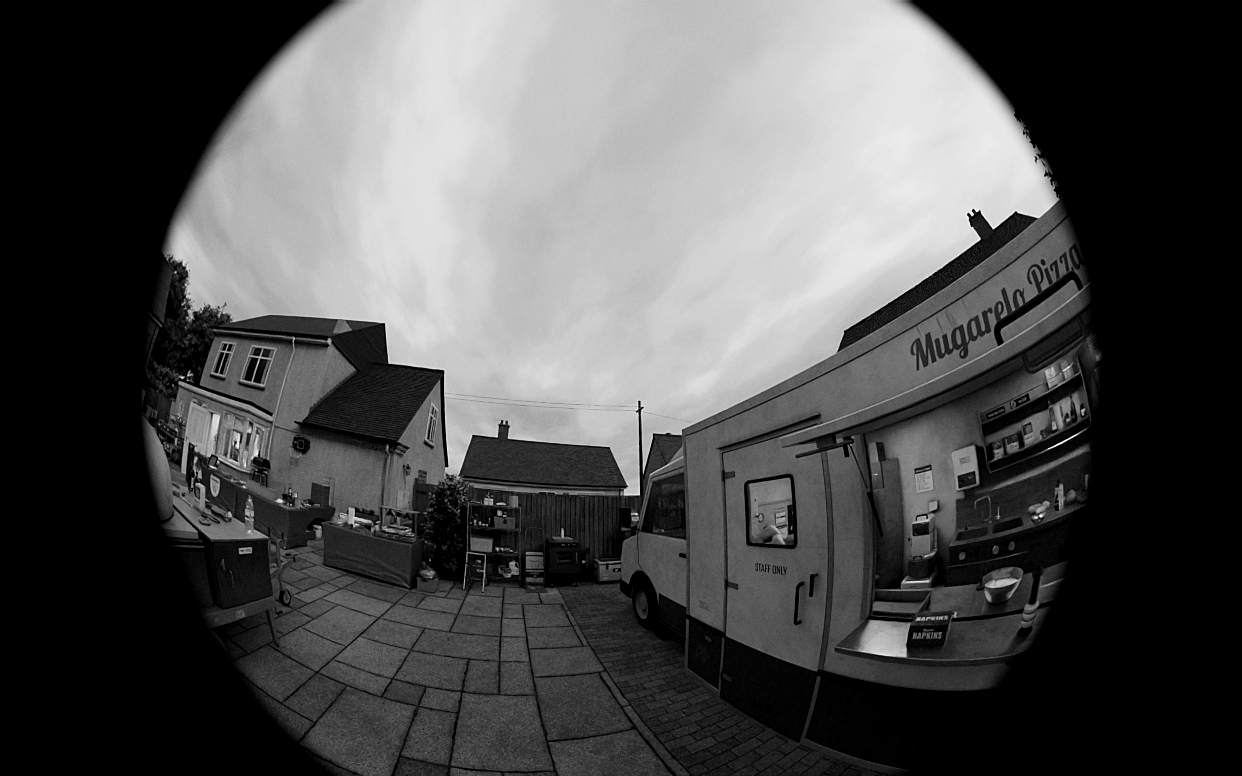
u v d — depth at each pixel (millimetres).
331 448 5026
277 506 2335
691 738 913
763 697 1023
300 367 5085
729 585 1676
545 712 1198
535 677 1673
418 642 1729
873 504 901
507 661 1863
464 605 3030
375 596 2348
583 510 5745
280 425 4361
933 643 317
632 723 1133
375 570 2891
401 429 6086
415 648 1601
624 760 749
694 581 2056
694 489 2315
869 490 980
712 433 2202
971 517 1172
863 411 571
